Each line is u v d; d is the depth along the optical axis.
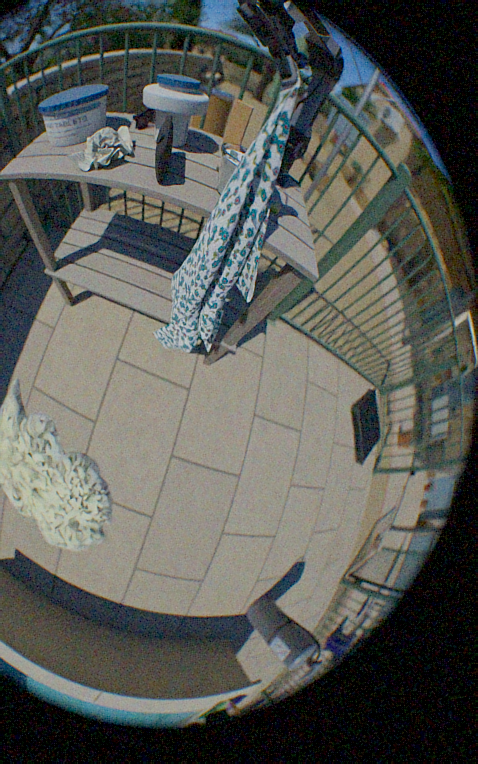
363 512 0.879
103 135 0.324
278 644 0.284
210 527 0.854
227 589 0.730
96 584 0.681
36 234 0.595
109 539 0.784
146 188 0.349
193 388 1.049
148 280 0.841
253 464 0.969
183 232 1.331
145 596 0.690
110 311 1.109
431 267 1.499
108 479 0.878
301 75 0.184
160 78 0.252
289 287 0.429
